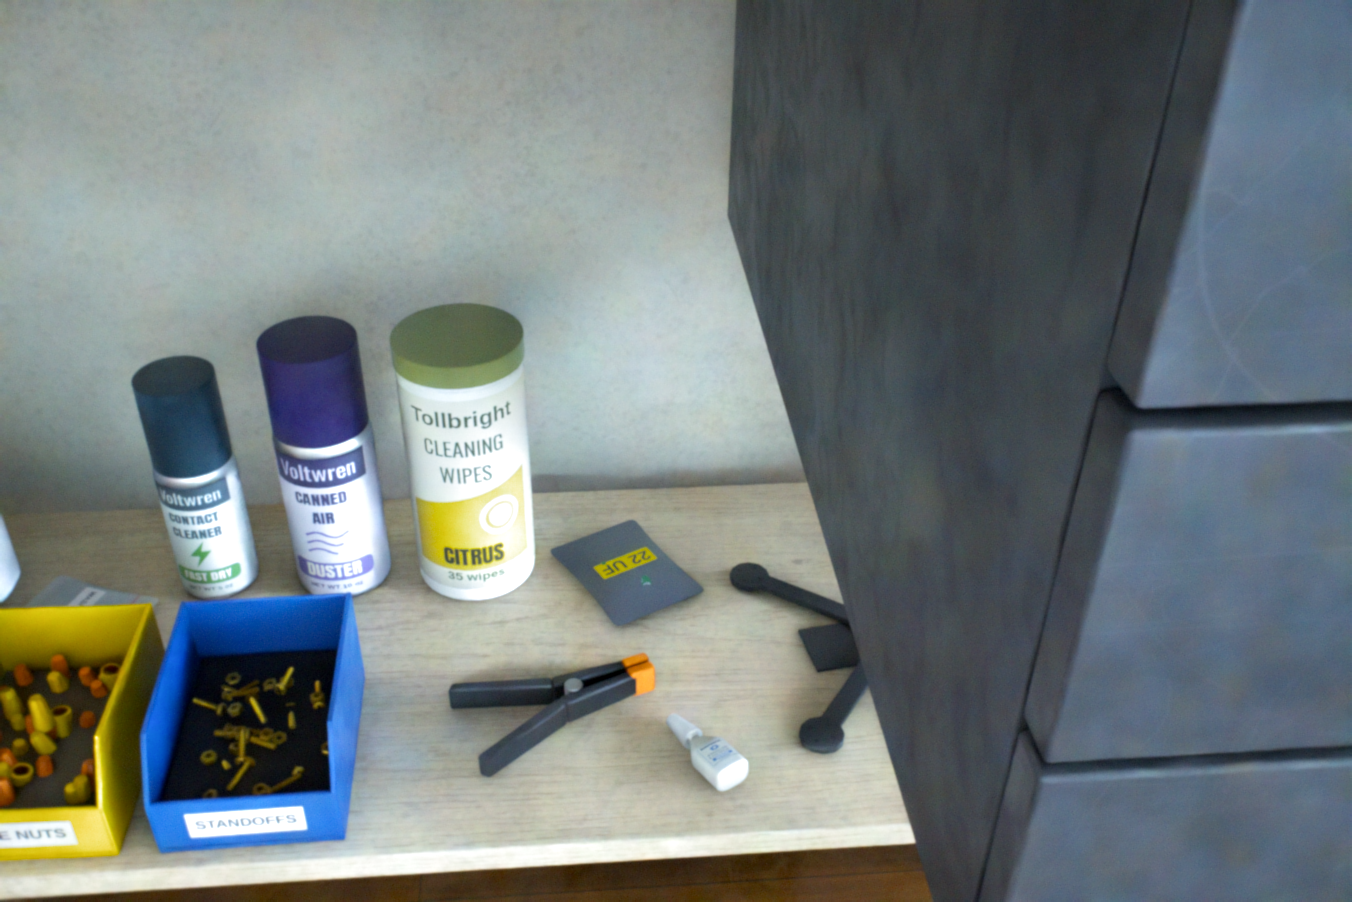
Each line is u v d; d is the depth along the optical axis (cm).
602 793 78.6
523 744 80.4
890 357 45.9
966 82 36.4
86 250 93.3
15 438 101.7
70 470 103.8
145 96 87.4
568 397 103.7
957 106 37.3
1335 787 33.9
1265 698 31.8
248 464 104.8
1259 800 34.0
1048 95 30.4
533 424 104.9
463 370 81.6
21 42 84.7
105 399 100.4
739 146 81.1
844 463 54.2
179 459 85.6
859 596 52.4
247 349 98.9
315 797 73.2
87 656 83.0
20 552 97.0
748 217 78.5
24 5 83.5
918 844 44.7
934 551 41.4
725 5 87.1
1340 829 35.0
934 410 40.8
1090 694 31.2
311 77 87.6
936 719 41.9
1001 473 34.7
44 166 89.6
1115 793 33.3
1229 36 22.3
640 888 95.4
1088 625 29.8
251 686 81.3
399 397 85.7
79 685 81.8
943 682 40.9
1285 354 26.0
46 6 83.6
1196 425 27.1
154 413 83.7
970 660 38.1
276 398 83.7
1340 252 24.8
